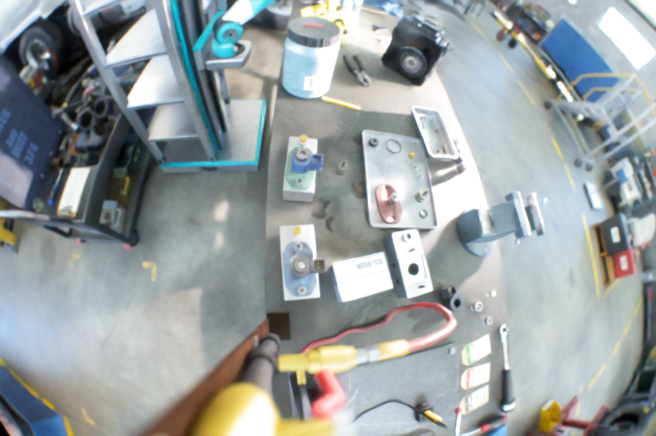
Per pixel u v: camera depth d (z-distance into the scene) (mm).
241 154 1325
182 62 651
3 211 234
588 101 3038
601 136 4284
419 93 841
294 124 653
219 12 765
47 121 532
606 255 1973
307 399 280
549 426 980
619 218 1793
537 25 5740
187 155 1245
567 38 3017
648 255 2708
